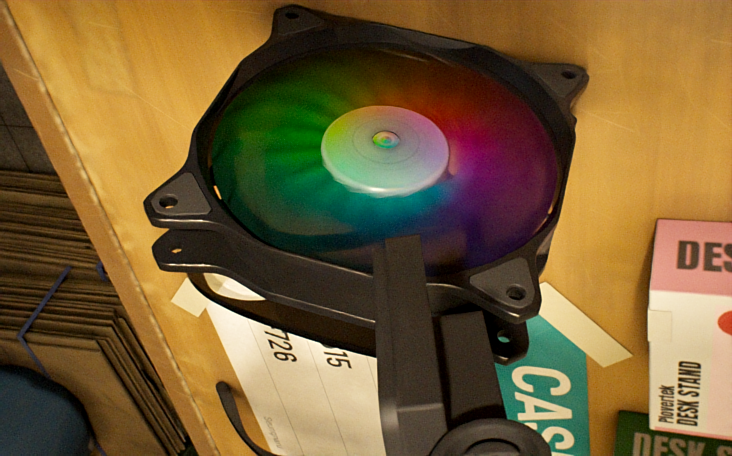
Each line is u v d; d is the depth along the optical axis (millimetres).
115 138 427
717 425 373
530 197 285
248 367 531
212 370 547
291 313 421
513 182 288
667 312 336
